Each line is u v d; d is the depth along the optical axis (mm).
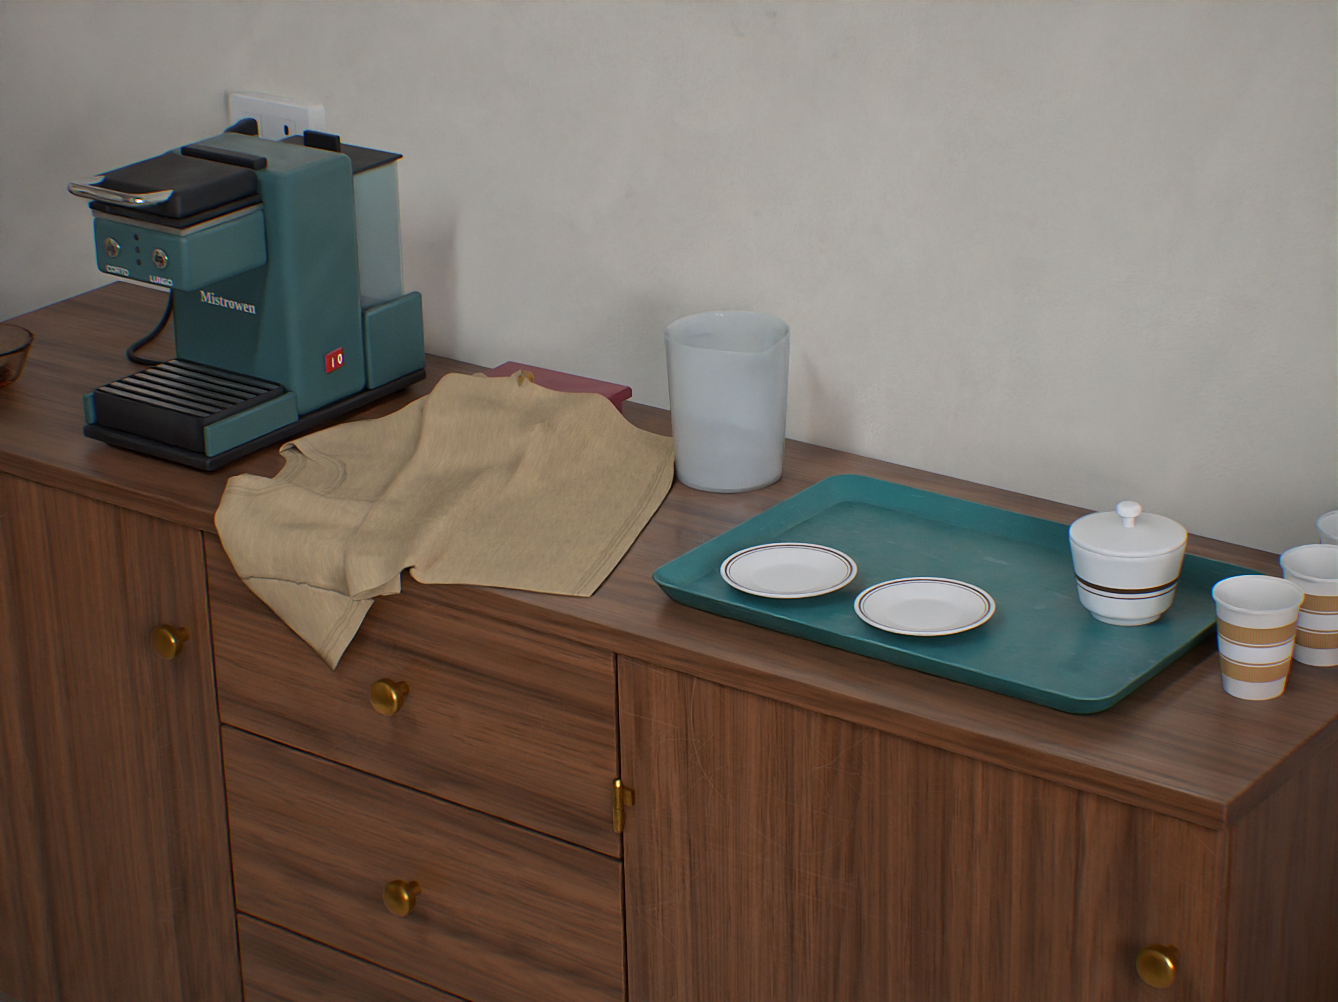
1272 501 2672
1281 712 2366
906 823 2426
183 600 2883
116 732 3008
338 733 2807
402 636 2715
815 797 2476
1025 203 2732
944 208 2786
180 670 2918
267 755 2878
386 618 2720
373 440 2947
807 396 2949
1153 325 2690
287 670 2823
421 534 2684
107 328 3309
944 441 2867
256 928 2969
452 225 3163
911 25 2747
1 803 3162
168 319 3276
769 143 2883
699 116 2924
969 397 2834
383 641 2732
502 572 2653
